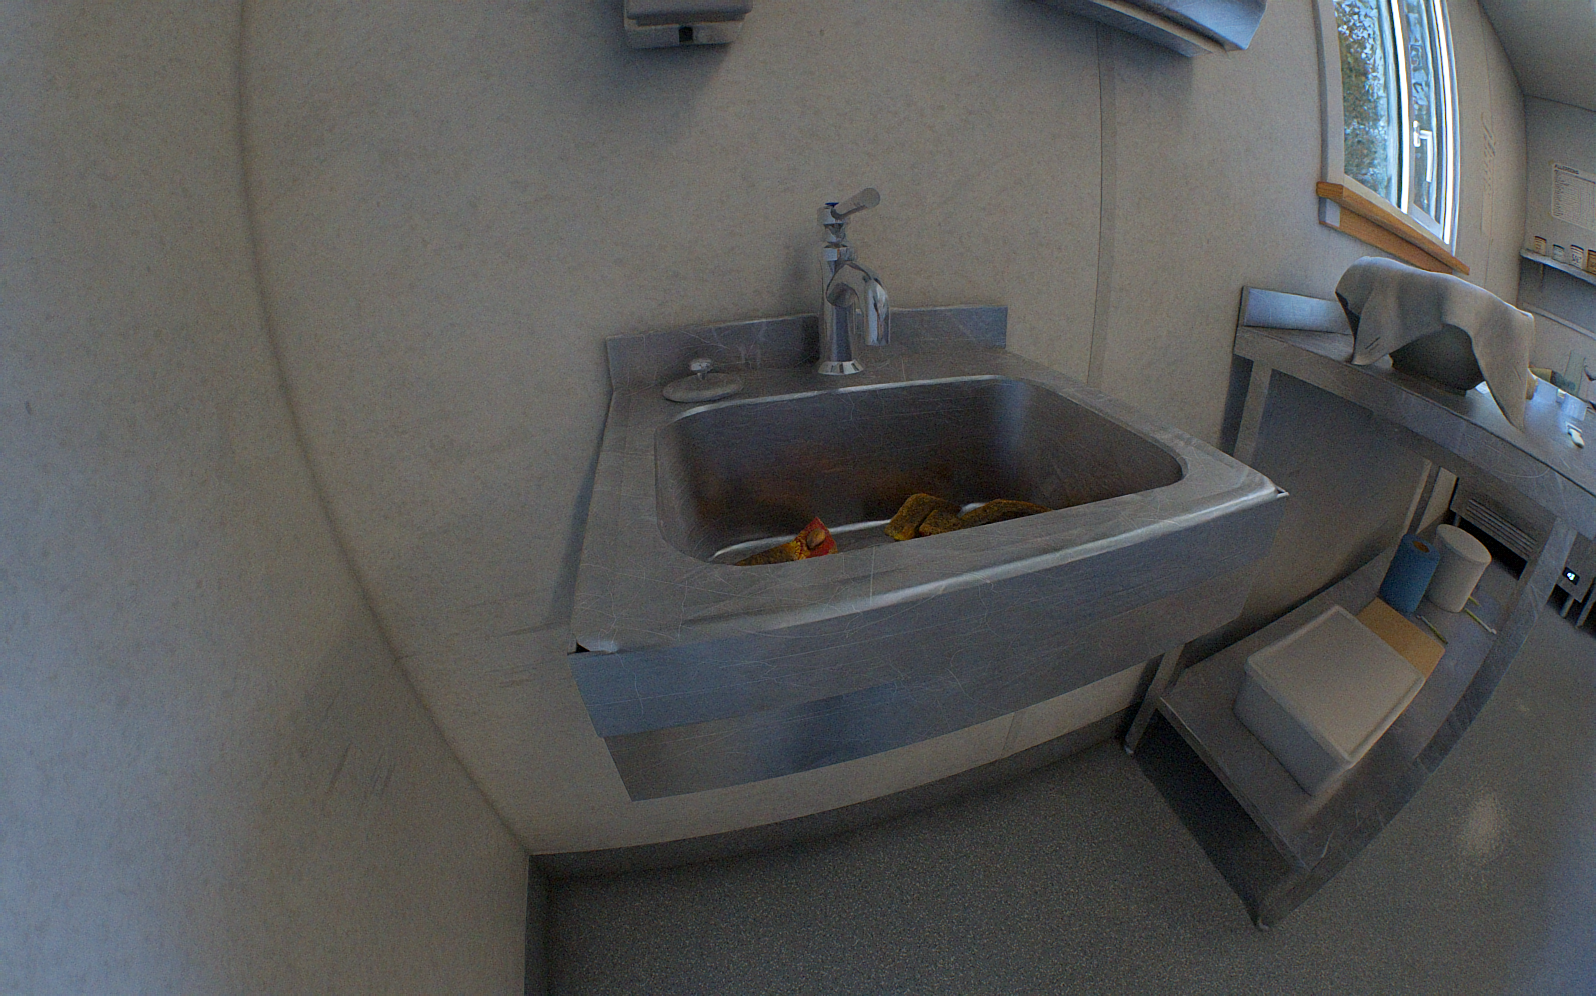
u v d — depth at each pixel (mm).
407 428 465
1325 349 528
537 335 462
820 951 731
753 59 393
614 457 341
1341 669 700
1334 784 611
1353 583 1064
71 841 90
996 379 467
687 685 203
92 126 115
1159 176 512
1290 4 403
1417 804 609
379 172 356
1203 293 598
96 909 84
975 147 466
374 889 375
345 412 440
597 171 411
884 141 449
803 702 222
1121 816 874
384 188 364
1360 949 429
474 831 637
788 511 472
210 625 275
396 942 368
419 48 315
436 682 599
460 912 514
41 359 121
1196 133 492
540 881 798
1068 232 525
